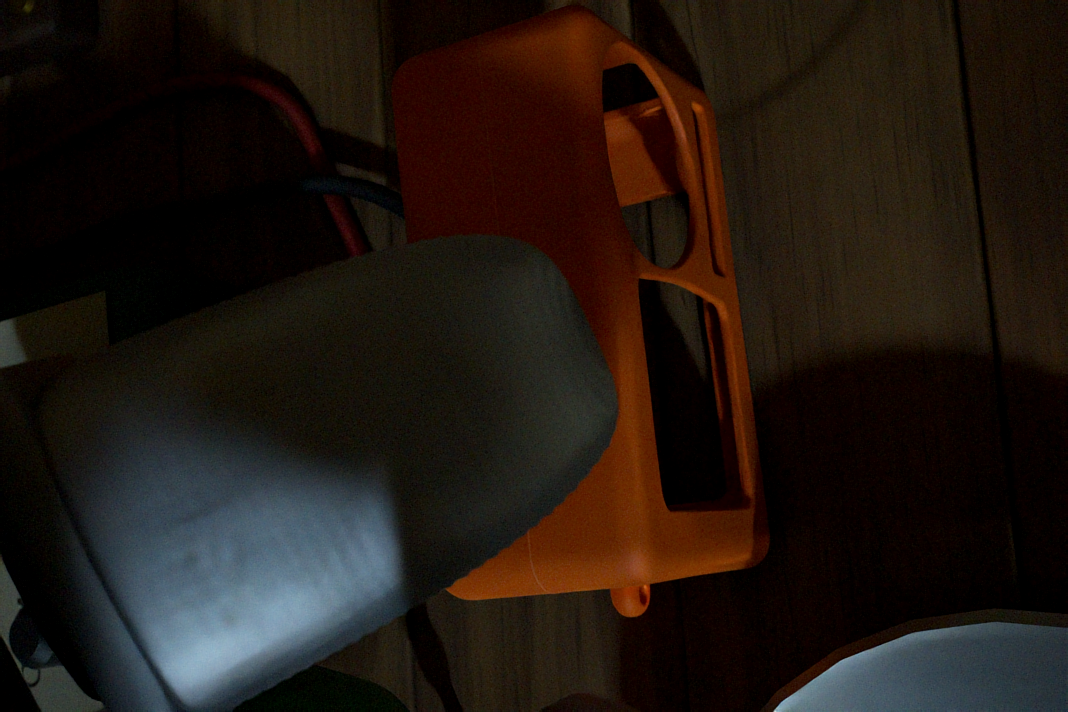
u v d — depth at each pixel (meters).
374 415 0.074
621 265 0.156
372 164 0.234
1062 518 0.172
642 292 0.205
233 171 0.251
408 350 0.075
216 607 0.073
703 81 0.203
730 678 0.193
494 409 0.076
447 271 0.077
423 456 0.074
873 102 0.190
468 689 0.214
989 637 0.155
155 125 0.262
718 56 0.202
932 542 0.180
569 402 0.078
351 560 0.074
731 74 0.201
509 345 0.077
